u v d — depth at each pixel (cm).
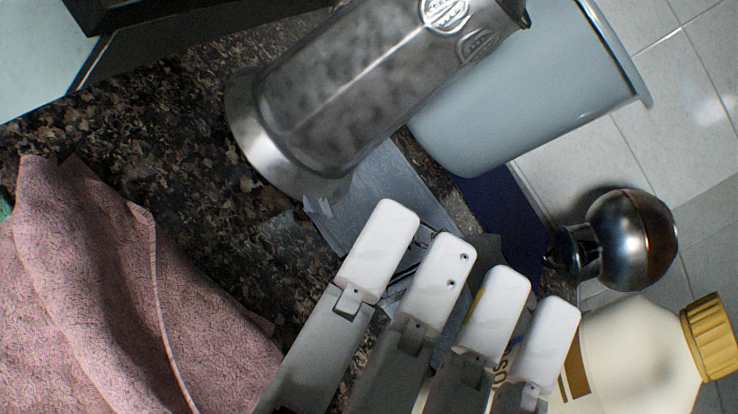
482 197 73.9
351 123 39.3
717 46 75.2
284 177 41.2
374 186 53.1
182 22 50.6
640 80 51.3
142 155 32.3
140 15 41.0
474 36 34.6
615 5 78.6
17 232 20.9
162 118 35.1
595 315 26.3
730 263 67.5
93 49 39.9
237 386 26.9
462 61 36.1
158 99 35.6
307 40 39.8
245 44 47.4
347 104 38.1
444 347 48.7
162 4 42.5
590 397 23.6
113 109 31.8
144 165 32.1
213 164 37.2
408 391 13.3
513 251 73.7
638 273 72.3
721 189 83.7
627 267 72.3
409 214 15.8
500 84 57.0
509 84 56.6
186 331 27.0
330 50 37.4
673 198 90.1
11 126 24.9
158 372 24.1
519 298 15.6
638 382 22.4
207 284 29.1
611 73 52.8
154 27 46.0
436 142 63.6
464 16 33.5
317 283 40.0
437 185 65.1
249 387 27.4
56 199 23.1
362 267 15.0
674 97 82.0
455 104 60.2
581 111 58.0
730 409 48.1
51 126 27.3
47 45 41.1
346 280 14.9
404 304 15.0
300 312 37.1
